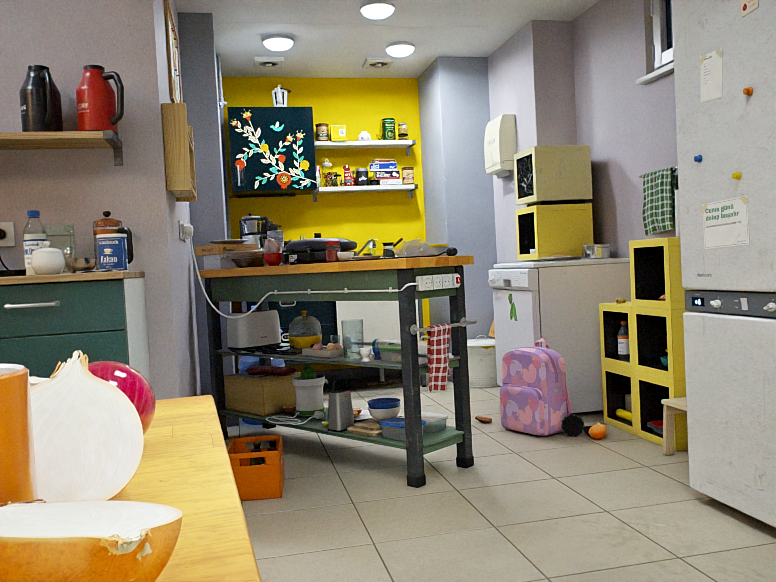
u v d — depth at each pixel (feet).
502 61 16.101
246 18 13.568
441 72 16.757
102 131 7.602
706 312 7.883
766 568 6.358
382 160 17.891
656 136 12.039
